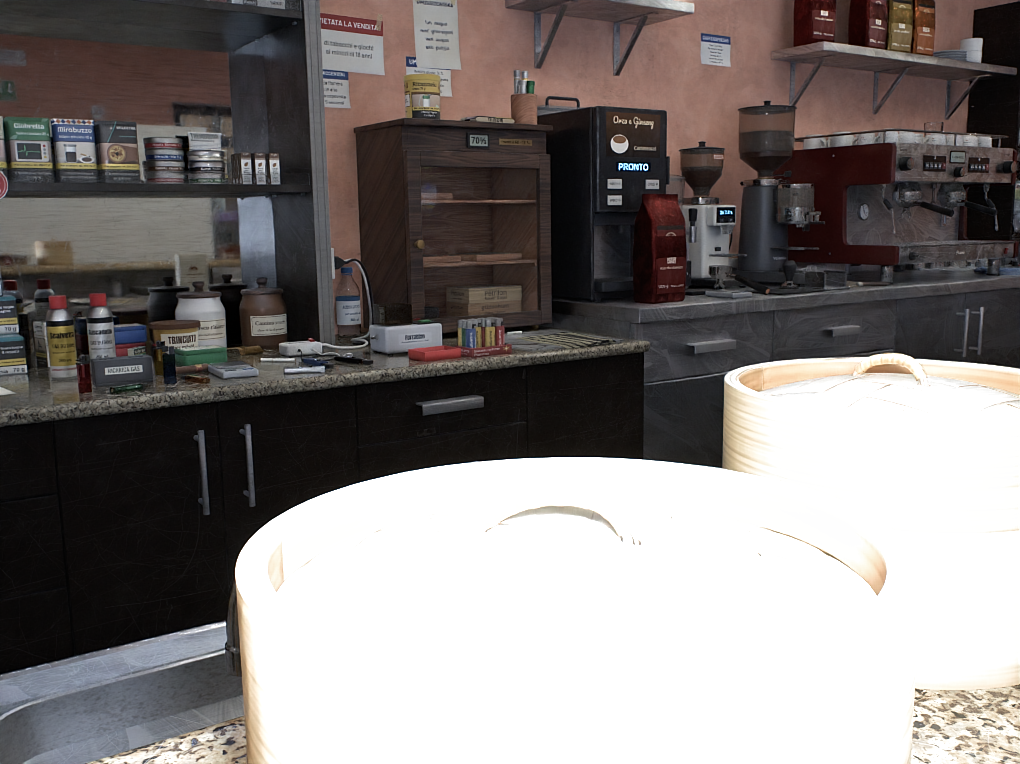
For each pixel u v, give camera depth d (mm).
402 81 2792
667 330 2654
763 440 392
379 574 213
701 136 3473
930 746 328
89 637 1846
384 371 2101
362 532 265
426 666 159
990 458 351
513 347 2423
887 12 3748
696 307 2670
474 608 191
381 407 2133
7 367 2086
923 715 348
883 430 357
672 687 151
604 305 2675
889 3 3739
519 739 153
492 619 186
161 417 1868
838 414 364
